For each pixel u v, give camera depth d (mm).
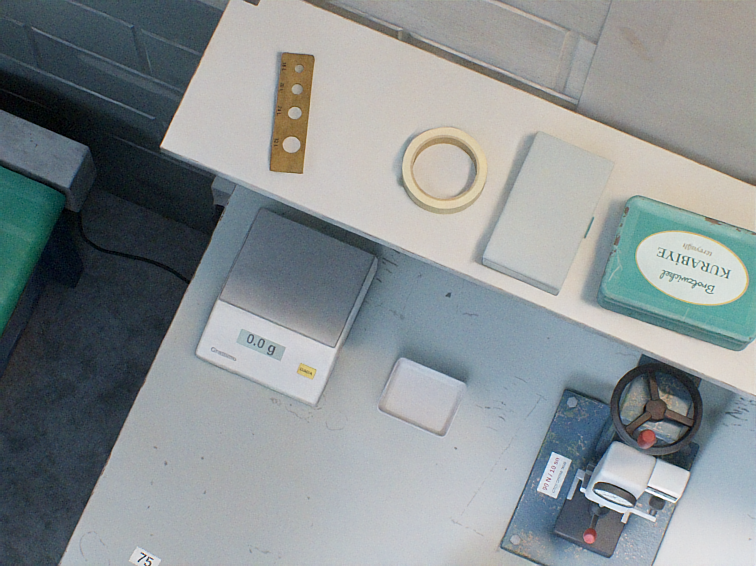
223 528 3132
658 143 2683
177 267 4055
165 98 3370
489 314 3221
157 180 3851
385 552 3129
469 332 3213
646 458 2765
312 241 3165
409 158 2603
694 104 2522
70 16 3187
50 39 3333
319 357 3143
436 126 2639
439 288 3229
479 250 2601
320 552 3127
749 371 2571
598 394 3194
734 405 3194
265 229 3168
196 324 3207
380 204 2612
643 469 2762
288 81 2638
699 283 2534
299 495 3147
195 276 3225
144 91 3381
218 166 2620
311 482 3152
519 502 3134
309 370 3144
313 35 2665
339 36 2665
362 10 2686
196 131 2630
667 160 2634
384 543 3132
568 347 3211
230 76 2649
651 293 2529
